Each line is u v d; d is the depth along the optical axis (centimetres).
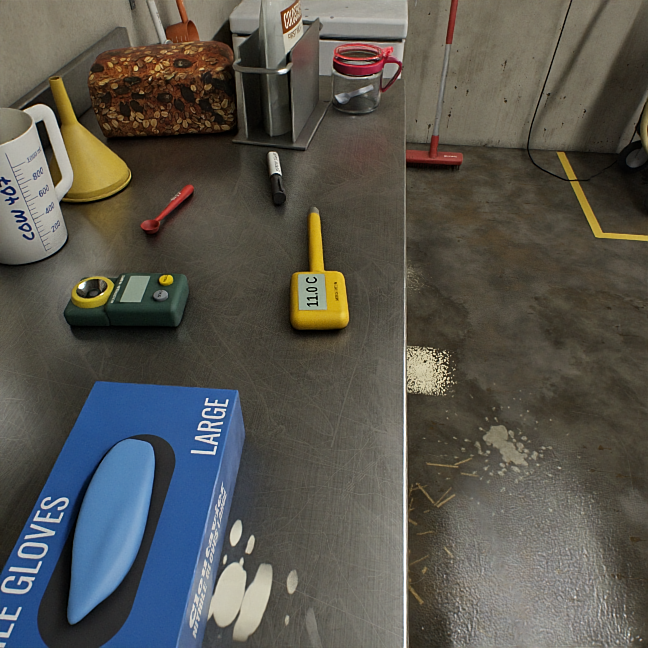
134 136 88.8
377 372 51.6
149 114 86.3
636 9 233.0
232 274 62.7
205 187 77.5
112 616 29.9
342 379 50.9
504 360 172.5
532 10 238.1
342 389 50.0
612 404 159.5
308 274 58.8
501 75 259.0
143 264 64.1
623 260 211.5
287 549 39.1
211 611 36.0
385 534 39.9
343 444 45.6
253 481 43.1
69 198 74.0
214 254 65.5
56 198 64.4
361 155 84.8
